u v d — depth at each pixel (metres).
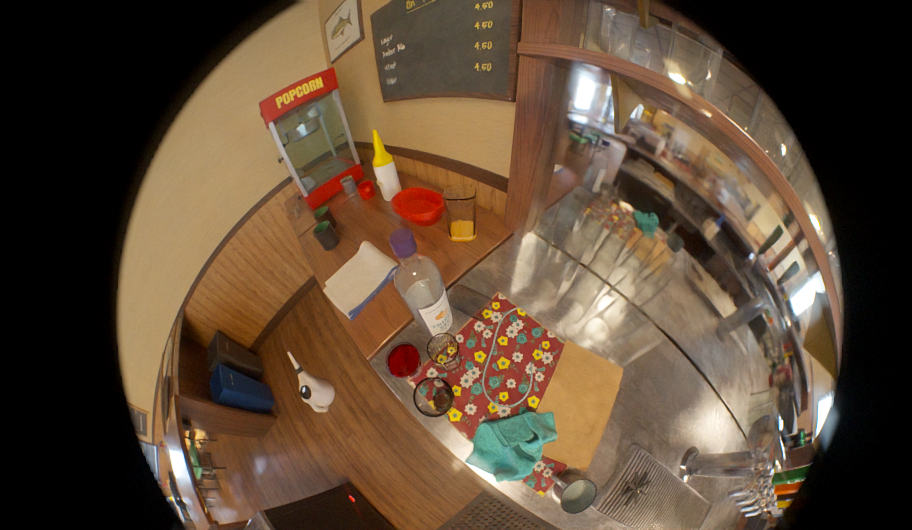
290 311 1.586
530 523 0.895
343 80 0.511
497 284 0.600
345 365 1.382
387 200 0.805
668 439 0.378
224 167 0.362
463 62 0.293
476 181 0.710
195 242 0.408
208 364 0.671
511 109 0.390
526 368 0.493
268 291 1.263
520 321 0.548
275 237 1.085
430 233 0.697
